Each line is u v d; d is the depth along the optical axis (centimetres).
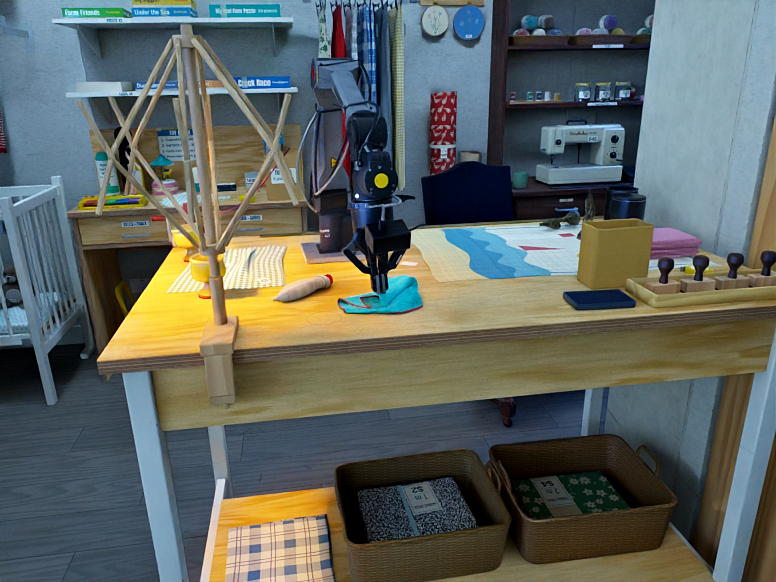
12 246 231.3
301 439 226.9
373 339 95.5
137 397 95.1
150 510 102.1
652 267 127.1
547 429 230.1
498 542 133.9
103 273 279.4
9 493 200.0
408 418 239.5
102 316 273.7
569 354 106.4
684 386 156.0
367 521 140.5
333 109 127.1
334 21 272.0
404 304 105.8
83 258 255.2
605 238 111.8
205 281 112.4
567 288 116.0
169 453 219.9
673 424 161.8
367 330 98.3
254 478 205.0
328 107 127.1
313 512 157.9
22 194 276.7
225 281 124.0
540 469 164.1
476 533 131.5
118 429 236.0
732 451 140.0
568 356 106.5
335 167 124.6
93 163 289.3
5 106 275.5
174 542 105.0
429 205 243.6
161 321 103.8
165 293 117.8
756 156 126.4
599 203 291.4
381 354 100.6
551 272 125.3
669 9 151.4
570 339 105.4
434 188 242.0
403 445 221.8
